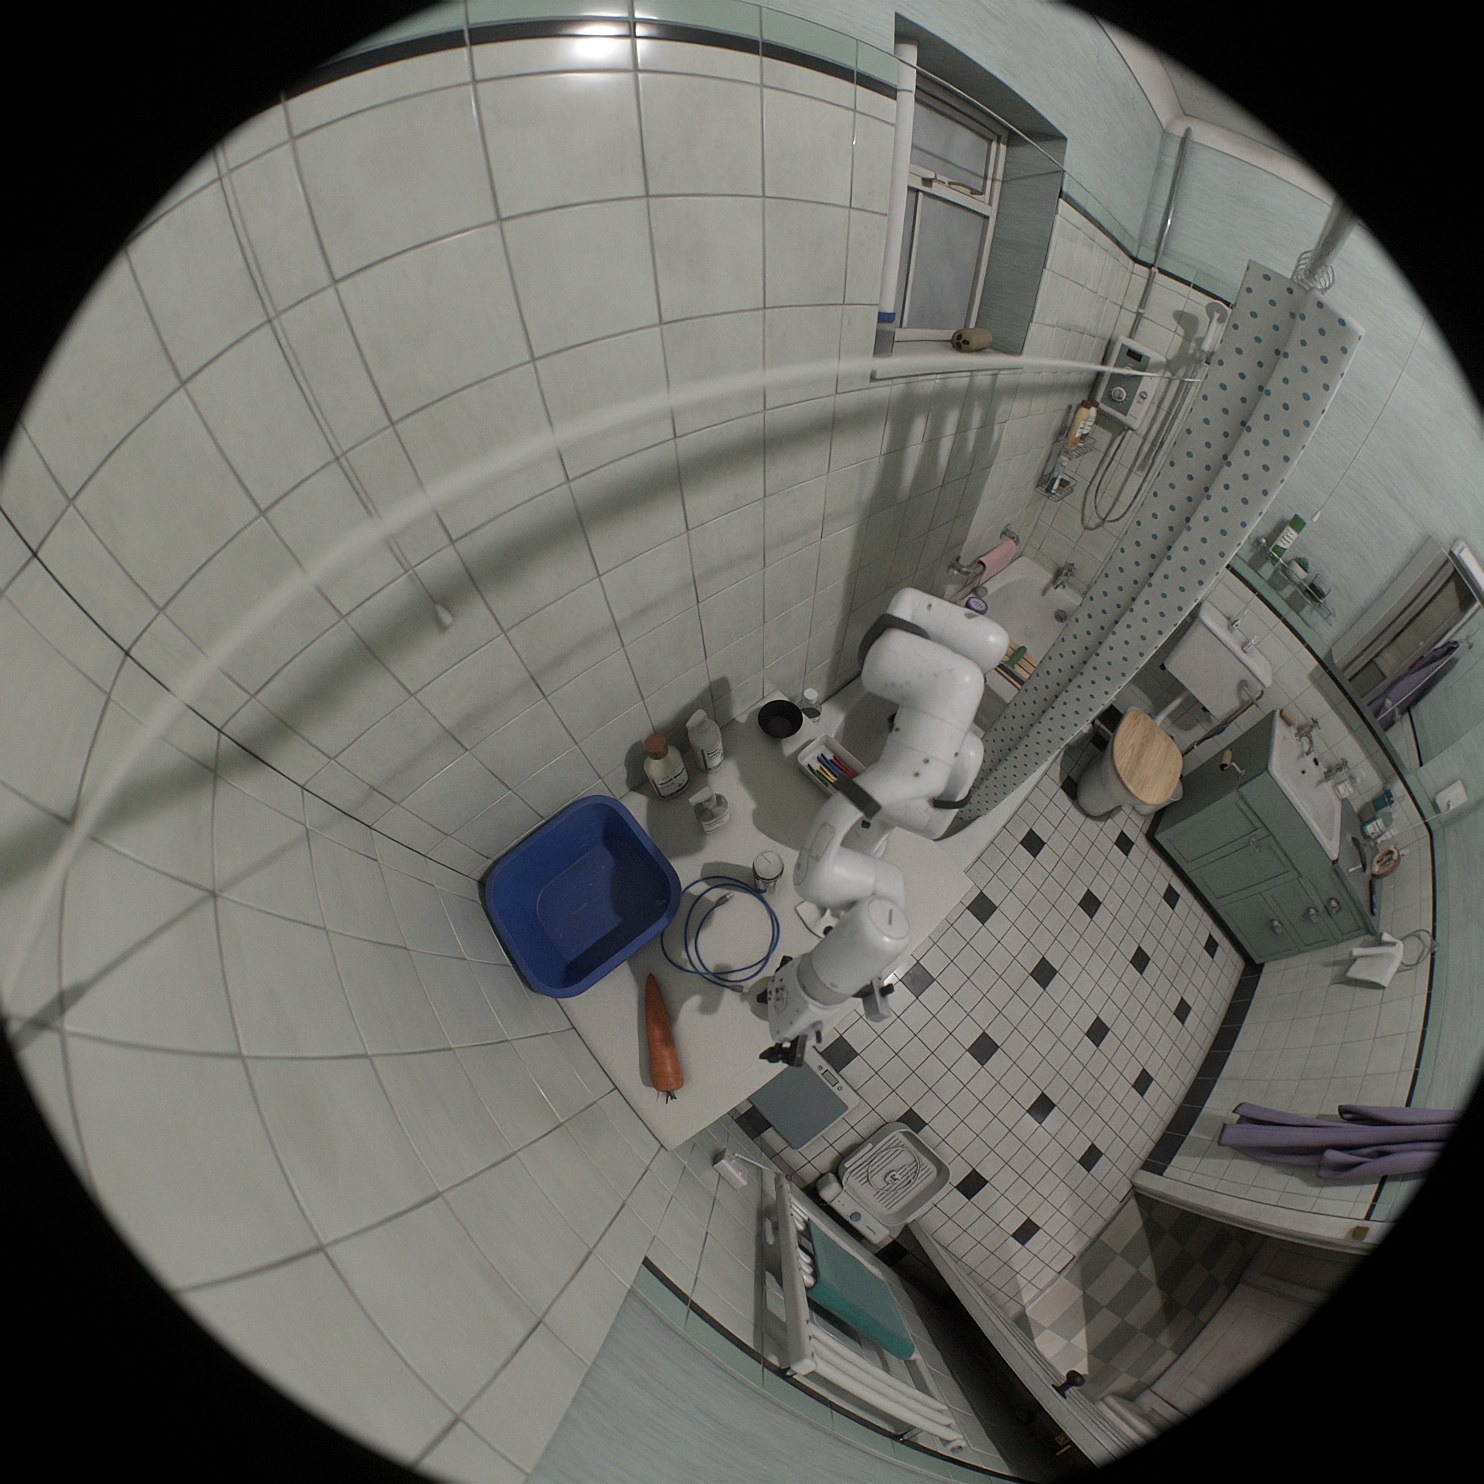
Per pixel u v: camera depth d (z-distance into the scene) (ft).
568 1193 1.181
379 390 0.789
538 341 1.003
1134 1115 3.561
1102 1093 3.846
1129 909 5.115
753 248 1.093
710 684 3.193
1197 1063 3.706
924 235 1.743
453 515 1.261
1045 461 4.344
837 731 4.729
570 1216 1.064
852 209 1.076
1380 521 1.371
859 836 2.767
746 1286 1.310
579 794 3.029
